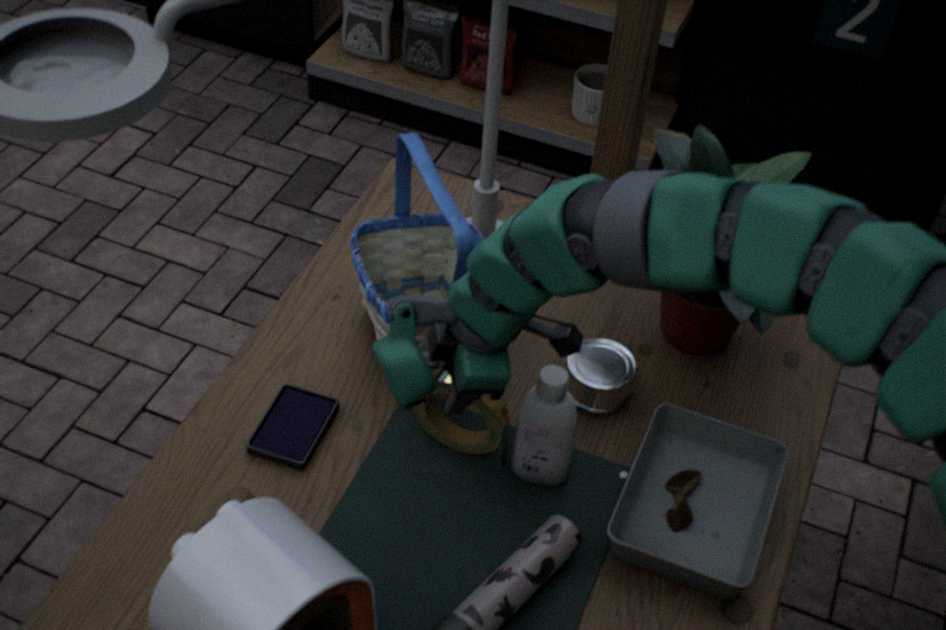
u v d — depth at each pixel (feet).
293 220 9.593
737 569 3.860
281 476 4.048
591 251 2.923
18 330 8.554
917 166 9.100
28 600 7.000
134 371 8.334
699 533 3.957
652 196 2.755
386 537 3.882
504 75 9.997
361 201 5.124
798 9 8.633
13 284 8.890
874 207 9.499
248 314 8.801
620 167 4.904
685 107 10.235
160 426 7.996
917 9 8.282
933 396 2.298
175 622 2.941
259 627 2.826
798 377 4.515
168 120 10.466
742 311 3.983
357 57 10.465
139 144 10.199
